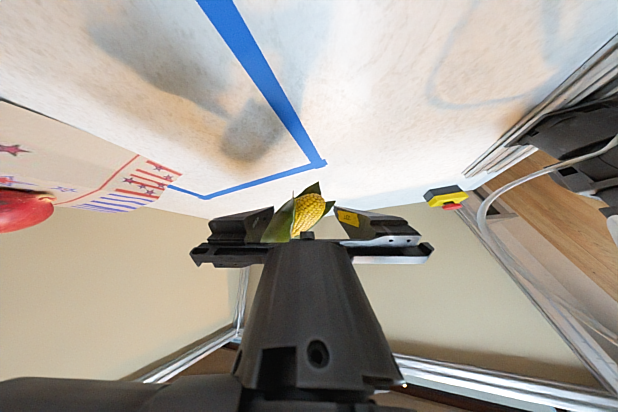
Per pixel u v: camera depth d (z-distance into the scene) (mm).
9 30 109
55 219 314
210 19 108
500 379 293
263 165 282
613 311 754
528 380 289
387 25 115
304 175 324
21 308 258
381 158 279
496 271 384
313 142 231
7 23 105
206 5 102
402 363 354
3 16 102
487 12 111
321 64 137
